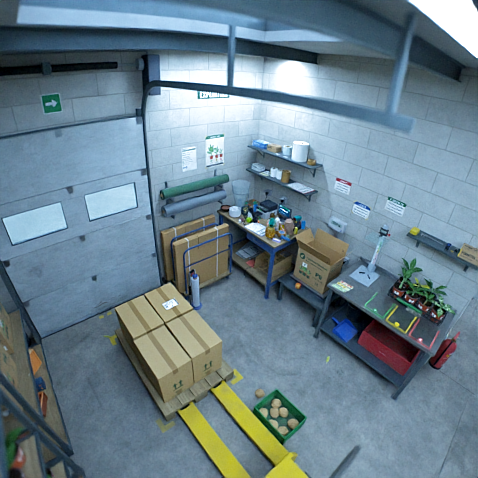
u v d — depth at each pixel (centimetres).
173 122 304.3
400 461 205.5
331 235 333.8
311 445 220.7
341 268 344.7
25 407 143.8
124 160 278.3
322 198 344.5
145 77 252.6
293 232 359.0
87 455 201.8
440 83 203.0
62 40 141.7
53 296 286.4
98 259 306.8
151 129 291.3
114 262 322.8
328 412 247.2
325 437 226.5
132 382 265.7
